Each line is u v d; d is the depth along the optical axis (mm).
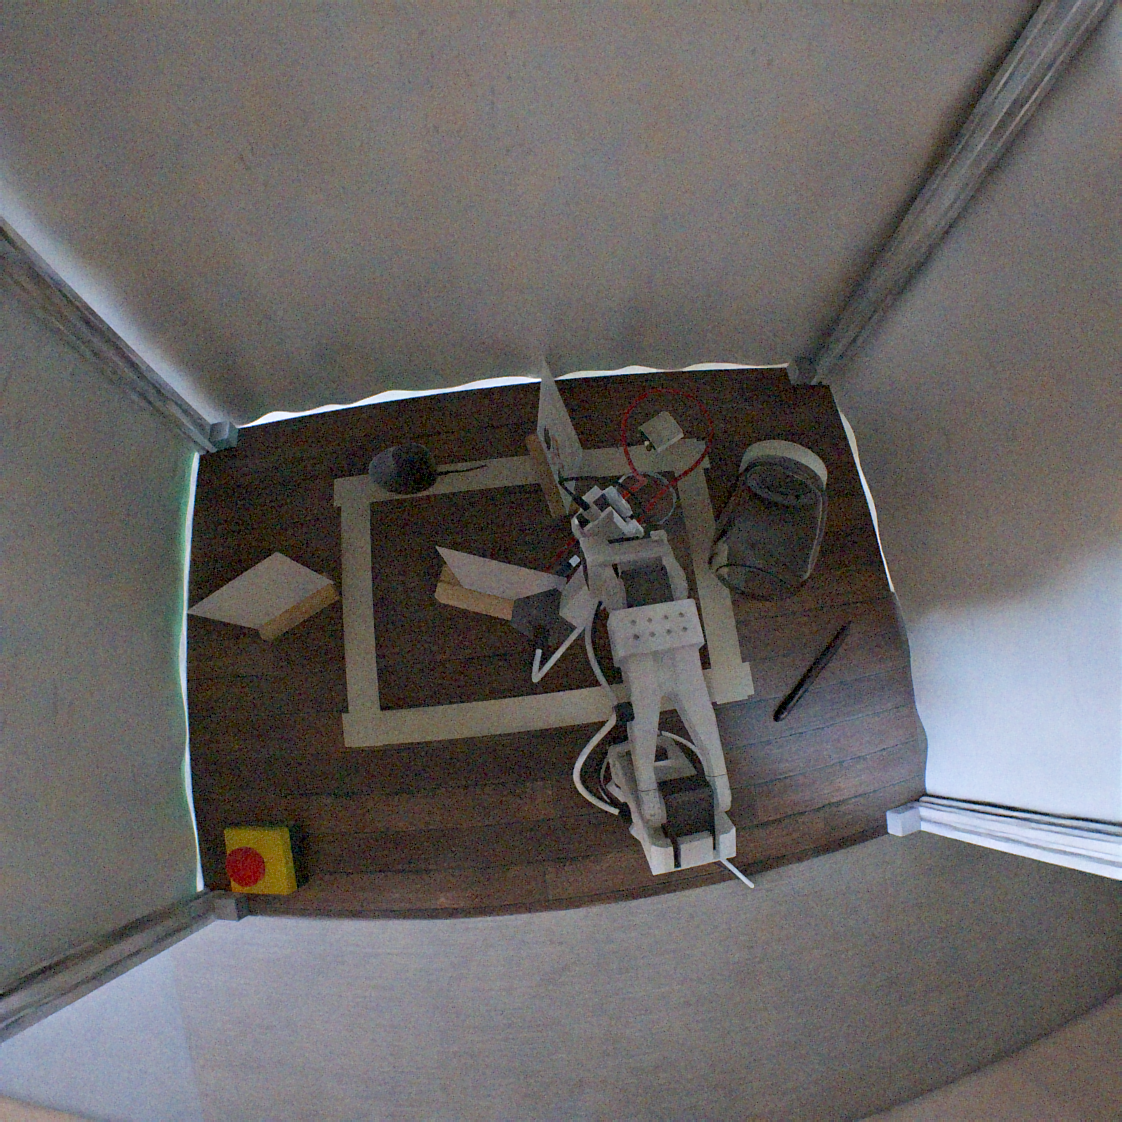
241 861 421
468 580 519
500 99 303
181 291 409
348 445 628
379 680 552
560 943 1212
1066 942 1146
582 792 342
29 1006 211
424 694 550
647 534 387
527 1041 1122
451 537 597
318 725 536
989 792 417
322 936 1192
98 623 418
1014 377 361
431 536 597
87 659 394
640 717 312
